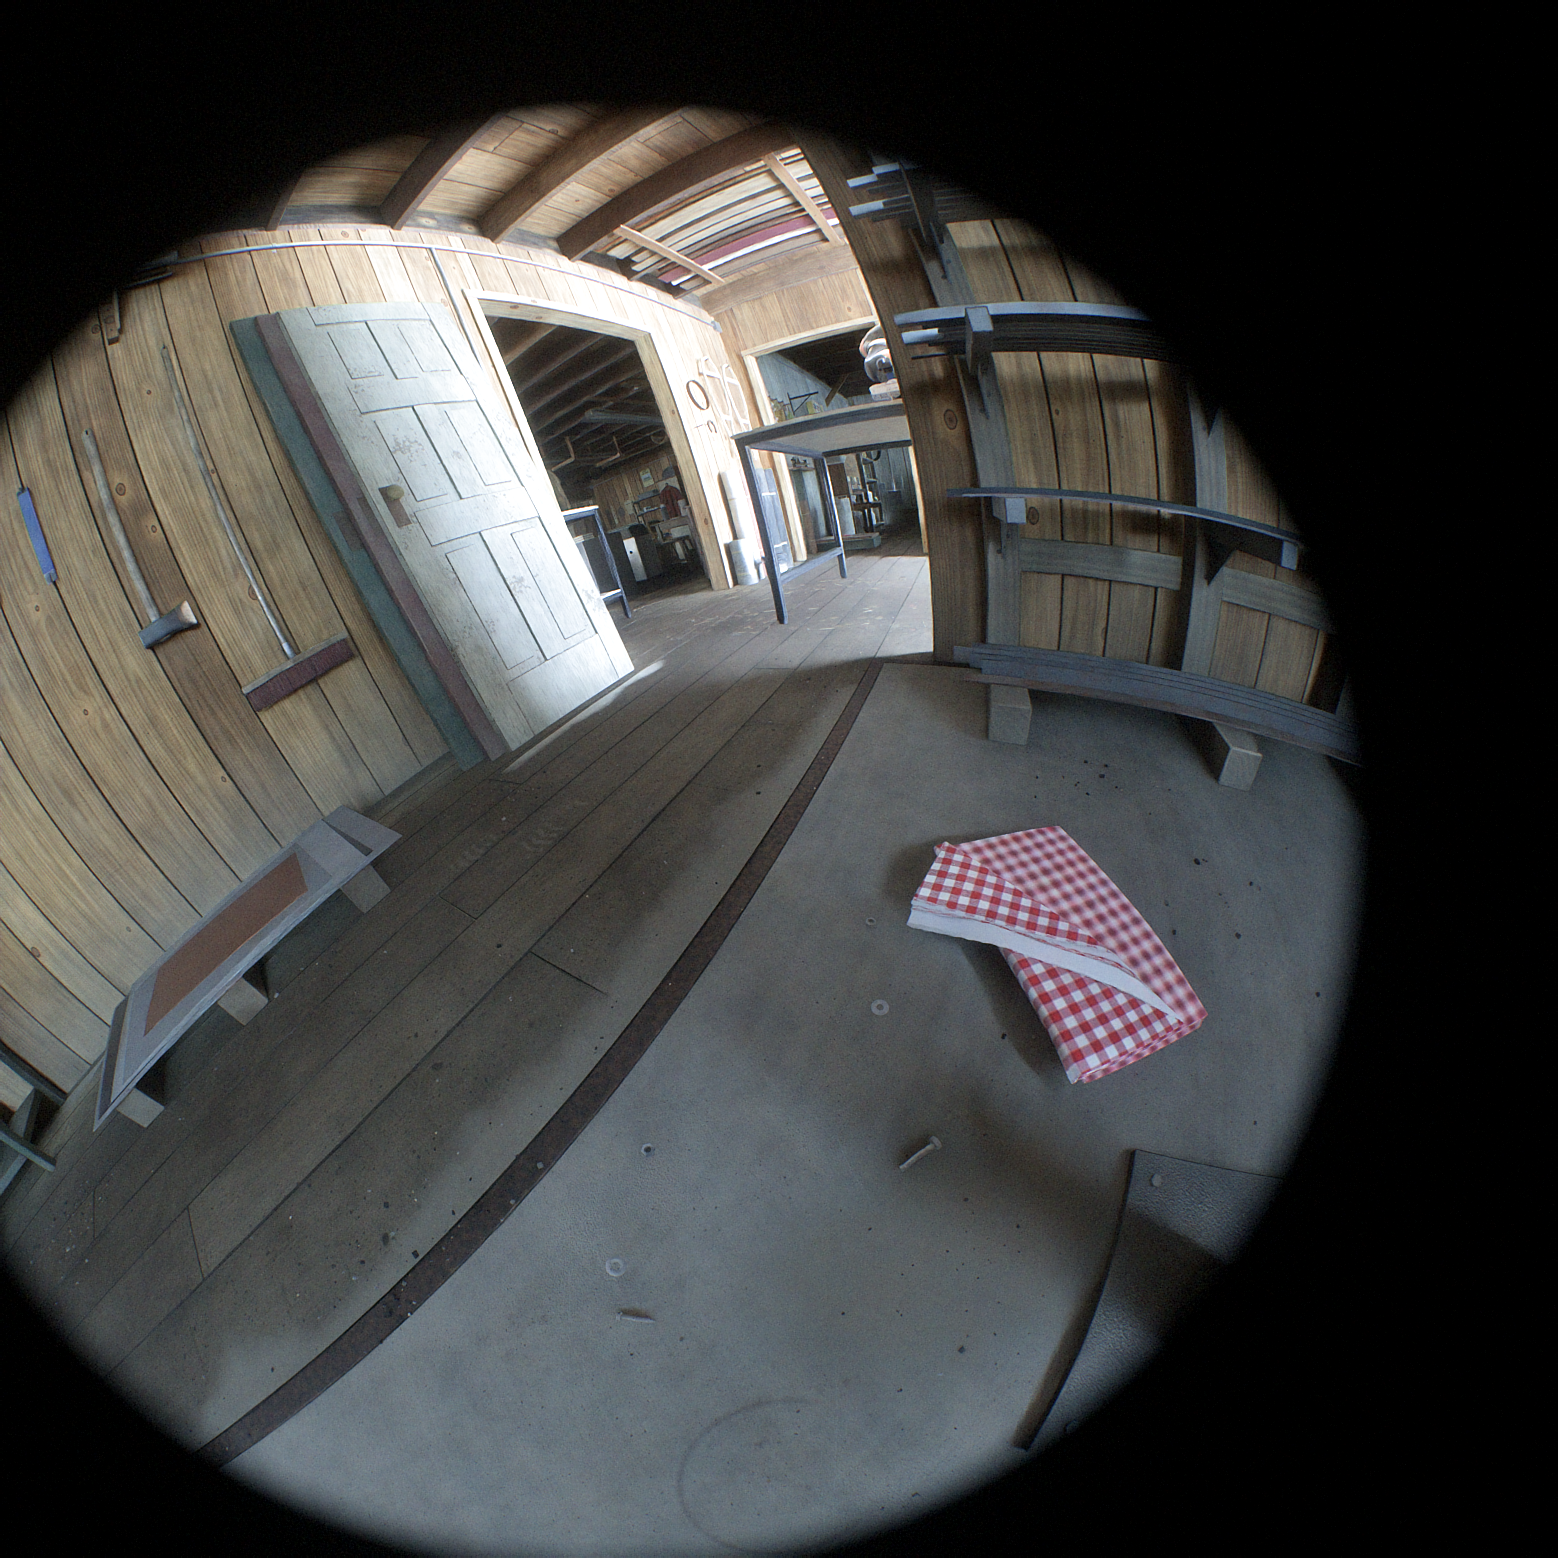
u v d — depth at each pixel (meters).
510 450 1.283
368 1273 0.332
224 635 1.011
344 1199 0.418
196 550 0.852
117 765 0.840
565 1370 0.233
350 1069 0.601
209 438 0.721
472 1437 0.172
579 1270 0.319
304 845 1.209
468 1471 0.138
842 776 0.814
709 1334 0.241
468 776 1.428
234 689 1.082
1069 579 0.689
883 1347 0.182
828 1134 0.363
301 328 0.644
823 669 1.265
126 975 0.910
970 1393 0.113
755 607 2.249
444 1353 0.253
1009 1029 0.359
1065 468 0.518
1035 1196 0.222
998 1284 0.180
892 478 5.703
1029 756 0.666
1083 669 0.638
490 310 1.222
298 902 0.909
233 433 0.771
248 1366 0.200
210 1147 0.506
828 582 2.428
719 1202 0.344
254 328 0.586
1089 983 0.317
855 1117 0.366
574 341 2.494
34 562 0.454
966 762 0.720
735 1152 0.381
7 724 0.526
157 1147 0.511
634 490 9.049
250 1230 0.377
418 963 0.765
